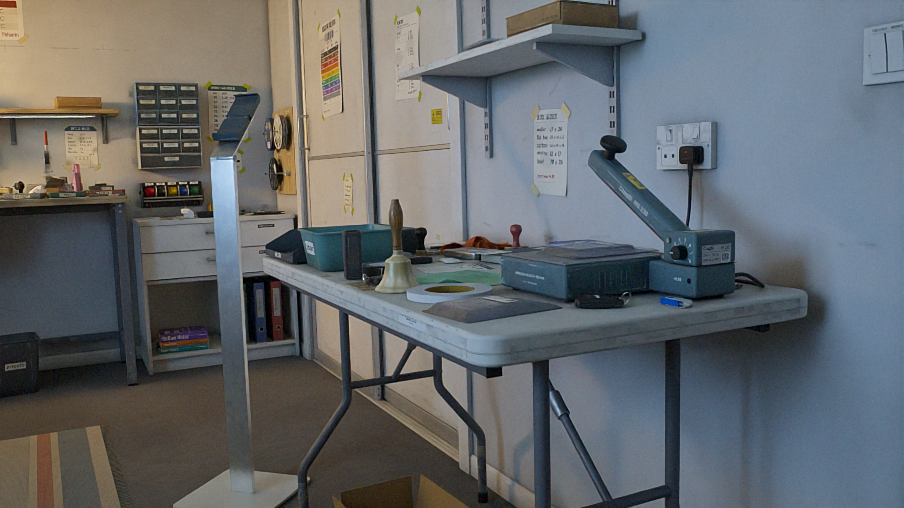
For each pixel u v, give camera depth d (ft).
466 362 3.546
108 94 12.996
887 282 3.774
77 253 12.973
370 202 10.322
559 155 6.196
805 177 4.158
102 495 7.604
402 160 9.549
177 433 9.476
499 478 7.405
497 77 6.981
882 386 3.835
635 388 5.566
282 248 6.659
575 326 3.343
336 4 10.947
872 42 3.688
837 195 3.990
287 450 8.801
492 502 7.270
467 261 5.793
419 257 5.699
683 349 5.098
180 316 13.736
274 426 9.661
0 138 12.320
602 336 3.406
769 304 3.871
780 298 3.910
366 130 10.217
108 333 13.069
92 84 12.872
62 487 7.819
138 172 13.312
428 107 8.778
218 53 13.757
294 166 13.040
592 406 6.049
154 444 9.096
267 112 14.235
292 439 9.167
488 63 6.167
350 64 10.603
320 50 11.714
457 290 4.308
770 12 4.279
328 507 7.255
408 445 8.865
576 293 3.856
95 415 10.275
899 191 3.684
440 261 5.822
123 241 11.520
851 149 3.898
